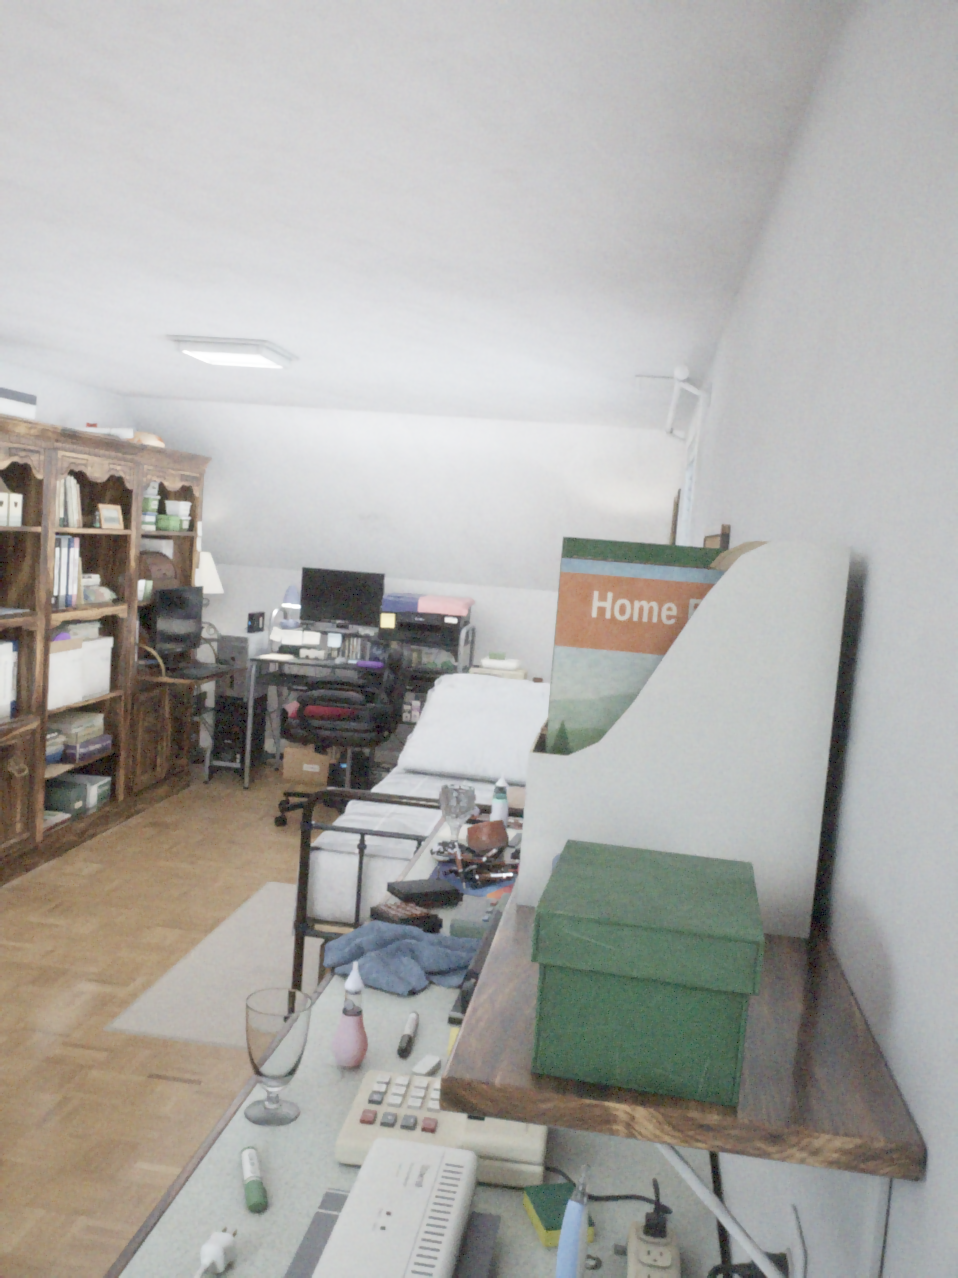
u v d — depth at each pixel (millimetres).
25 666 4665
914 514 722
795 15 1278
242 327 3669
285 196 2147
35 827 4689
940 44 768
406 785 4270
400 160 1886
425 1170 1233
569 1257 1131
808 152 1482
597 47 1400
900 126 882
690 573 875
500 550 6832
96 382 5640
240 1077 3102
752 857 868
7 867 4510
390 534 6869
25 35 1495
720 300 2747
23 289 3299
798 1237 868
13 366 5163
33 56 1564
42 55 1558
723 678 859
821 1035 692
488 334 3454
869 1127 583
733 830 868
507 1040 652
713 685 860
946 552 638
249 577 7371
